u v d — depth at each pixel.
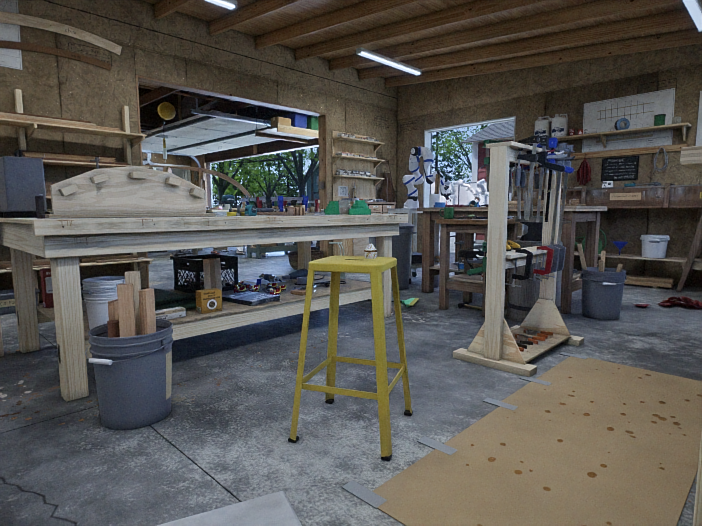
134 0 4.459
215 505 1.272
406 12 4.432
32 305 2.663
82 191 2.159
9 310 3.665
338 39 5.316
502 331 2.370
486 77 6.313
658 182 4.777
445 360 2.494
